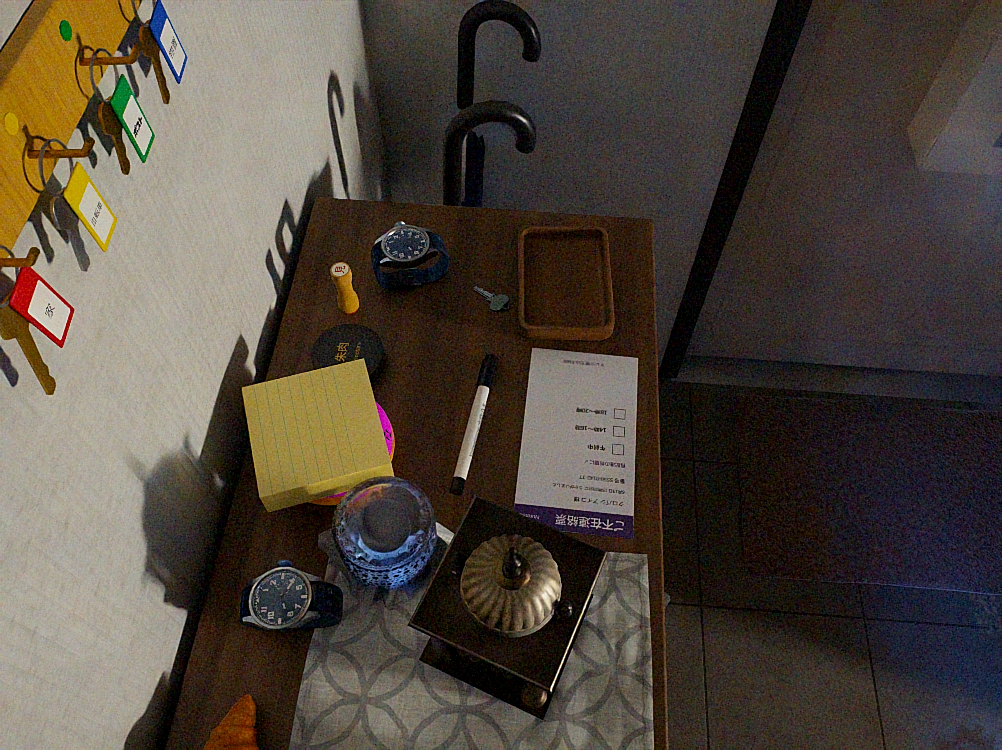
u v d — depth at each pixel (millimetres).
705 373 1757
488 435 713
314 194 897
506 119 885
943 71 1124
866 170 1301
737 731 1379
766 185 1343
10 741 413
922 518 1579
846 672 1433
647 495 685
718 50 1077
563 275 804
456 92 1166
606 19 1051
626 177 1280
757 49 1071
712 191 1291
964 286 1519
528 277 801
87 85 419
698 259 1424
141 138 458
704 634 1465
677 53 1085
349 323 775
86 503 470
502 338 768
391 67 1138
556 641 510
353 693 597
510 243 831
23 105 369
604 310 779
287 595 582
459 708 592
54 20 387
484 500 560
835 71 1152
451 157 919
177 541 600
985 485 1618
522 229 812
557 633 512
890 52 1120
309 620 577
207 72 594
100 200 420
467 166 1163
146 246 520
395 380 742
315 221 844
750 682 1422
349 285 751
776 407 1708
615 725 587
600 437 713
